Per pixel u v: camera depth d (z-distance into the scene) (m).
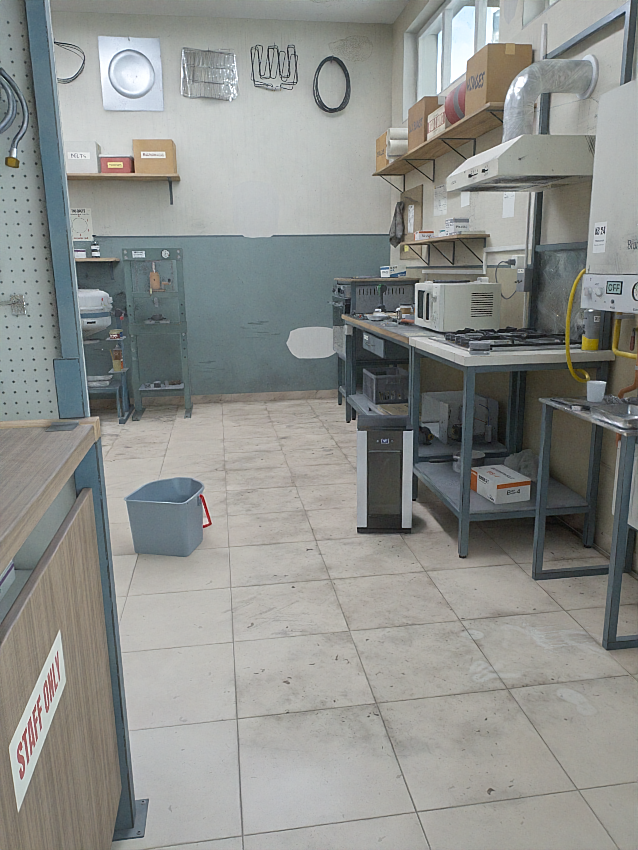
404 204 5.659
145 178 5.652
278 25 5.665
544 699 1.937
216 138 5.794
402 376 4.959
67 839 0.994
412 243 4.841
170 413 5.901
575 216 3.029
